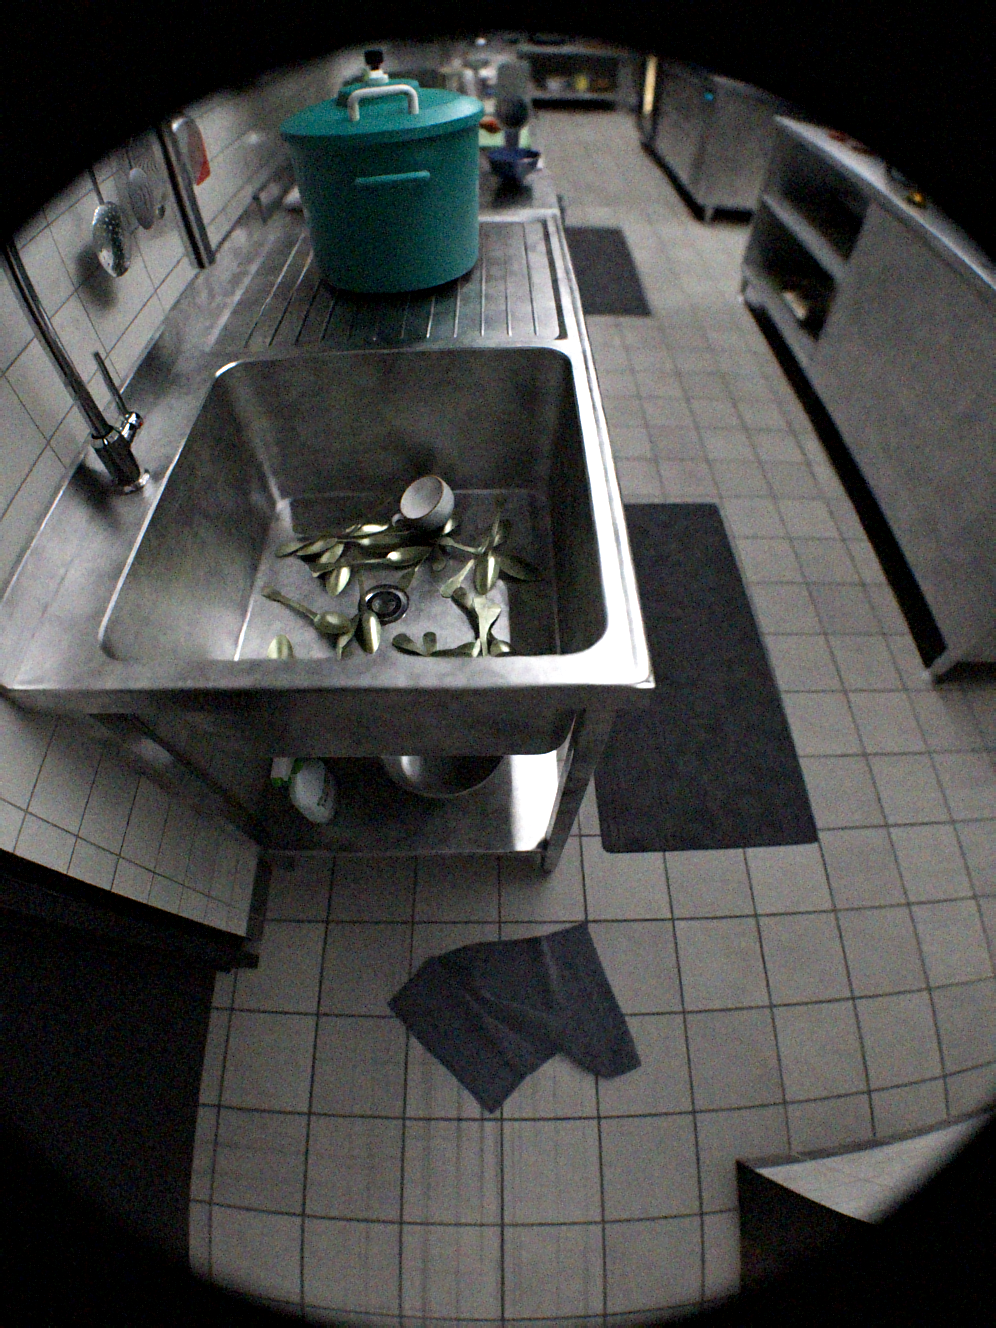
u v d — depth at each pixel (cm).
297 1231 98.6
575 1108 110.5
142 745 75.2
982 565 133.5
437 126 74.9
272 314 96.8
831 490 200.5
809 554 184.6
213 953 104.7
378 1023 119.3
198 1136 107.2
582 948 125.5
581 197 351.5
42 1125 65.2
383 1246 97.6
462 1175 104.5
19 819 59.7
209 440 84.7
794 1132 106.0
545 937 127.1
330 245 91.3
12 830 58.6
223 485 89.4
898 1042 113.4
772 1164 97.4
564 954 125.4
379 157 76.9
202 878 102.3
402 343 88.6
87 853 71.4
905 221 140.2
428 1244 97.9
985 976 118.7
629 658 57.9
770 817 140.3
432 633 94.0
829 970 122.1
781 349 250.0
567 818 97.9
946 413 141.2
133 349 79.4
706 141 287.9
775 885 132.3
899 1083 109.0
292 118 78.9
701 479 203.0
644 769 147.3
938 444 145.9
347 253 91.1
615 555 64.9
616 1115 109.6
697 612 172.4
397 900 132.4
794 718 154.4
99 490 71.4
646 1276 93.6
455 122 76.0
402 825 121.0
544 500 109.6
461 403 95.7
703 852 136.8
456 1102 111.5
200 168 76.6
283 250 112.1
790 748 149.5
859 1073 110.9
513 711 69.7
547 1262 95.9
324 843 119.3
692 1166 104.1
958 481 139.7
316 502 110.6
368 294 99.3
